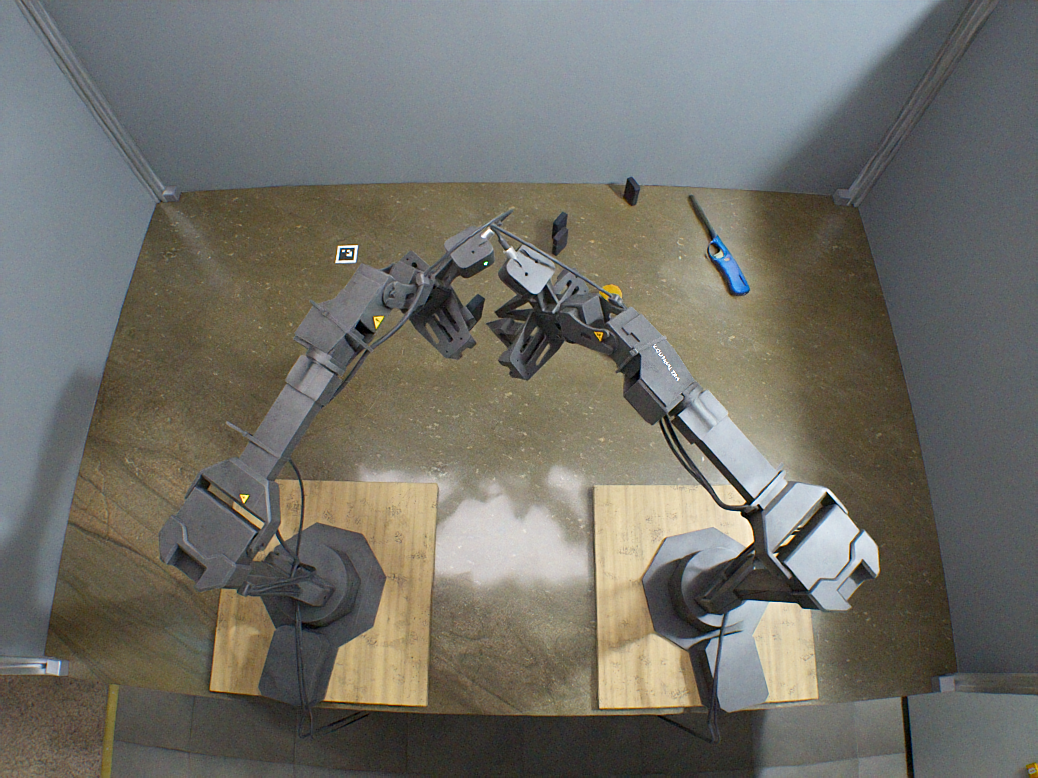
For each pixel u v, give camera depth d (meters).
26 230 0.933
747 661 0.912
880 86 1.050
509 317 0.744
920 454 1.112
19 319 0.932
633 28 0.980
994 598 0.886
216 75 1.056
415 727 1.671
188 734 1.645
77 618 0.993
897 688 0.951
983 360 0.939
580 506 1.080
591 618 1.007
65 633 0.981
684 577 0.936
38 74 0.909
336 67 1.057
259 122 1.174
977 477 0.950
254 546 0.598
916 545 1.045
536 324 0.716
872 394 1.160
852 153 1.223
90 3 0.877
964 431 0.988
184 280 1.263
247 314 1.229
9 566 0.899
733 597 0.824
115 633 0.985
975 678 0.875
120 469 1.102
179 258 1.286
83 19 0.904
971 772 1.313
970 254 0.964
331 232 1.306
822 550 0.592
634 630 0.983
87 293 1.119
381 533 1.044
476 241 0.706
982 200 0.922
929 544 1.045
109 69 1.014
